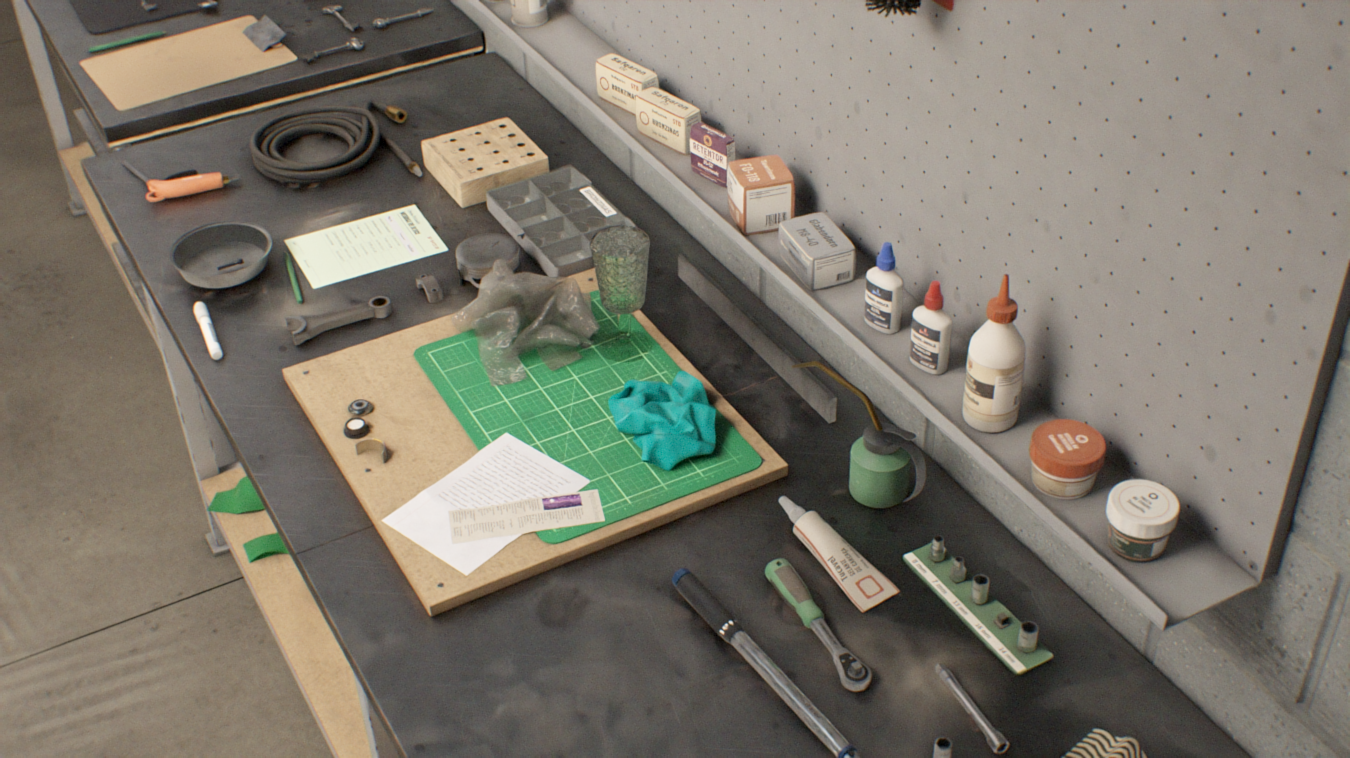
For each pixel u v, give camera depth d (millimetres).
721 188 2134
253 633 3044
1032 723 1708
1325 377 1396
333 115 2751
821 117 1983
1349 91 1258
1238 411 1491
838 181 1997
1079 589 1858
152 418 3562
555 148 2689
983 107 1684
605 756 1687
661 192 2532
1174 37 1406
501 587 1882
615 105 2317
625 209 2533
